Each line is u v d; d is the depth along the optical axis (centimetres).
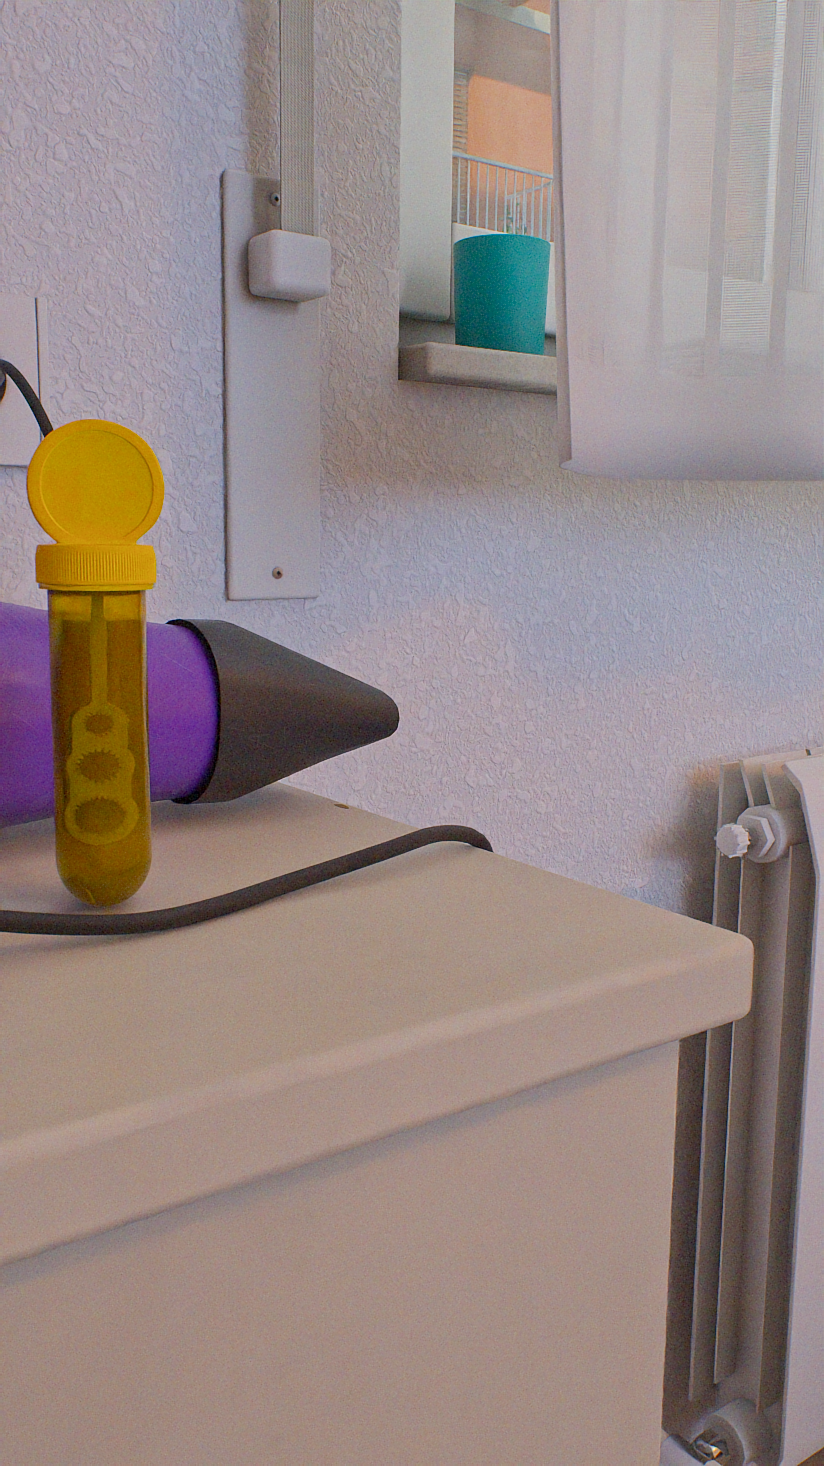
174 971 28.0
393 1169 26.4
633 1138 31.0
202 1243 23.8
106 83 62.2
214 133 65.9
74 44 61.1
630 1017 28.5
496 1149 28.2
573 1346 30.7
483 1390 29.0
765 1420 98.0
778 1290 95.2
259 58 66.9
